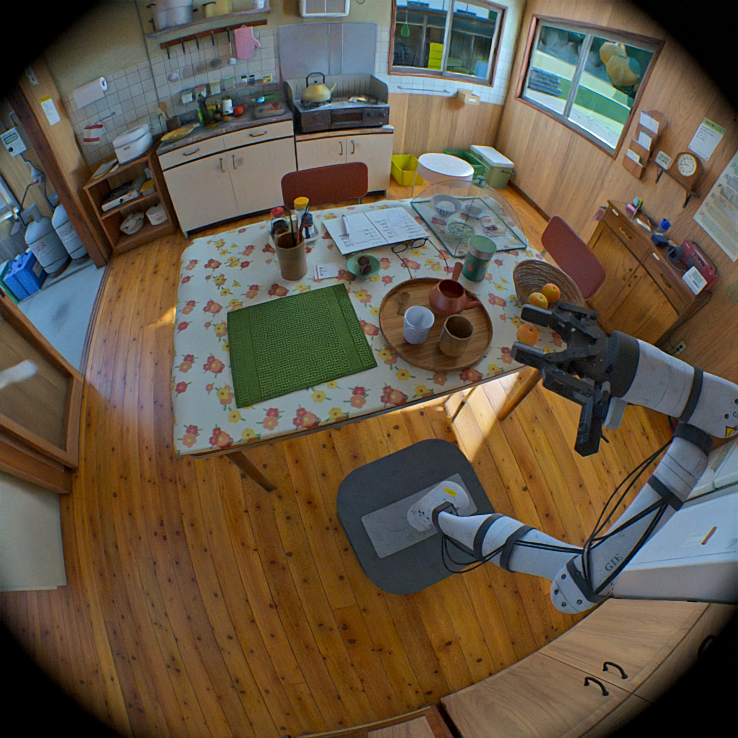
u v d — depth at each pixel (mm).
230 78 1481
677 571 586
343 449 1382
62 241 1752
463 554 896
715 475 842
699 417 225
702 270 1028
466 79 1995
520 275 934
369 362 784
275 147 1773
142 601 908
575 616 921
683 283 1048
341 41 1527
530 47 1552
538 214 2485
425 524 801
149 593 939
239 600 1000
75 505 1084
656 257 1203
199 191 1834
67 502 1081
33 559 713
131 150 1442
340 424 721
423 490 1004
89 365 1529
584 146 1664
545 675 611
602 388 293
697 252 1036
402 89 2016
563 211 2197
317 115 1653
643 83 915
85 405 1390
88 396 1422
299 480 1301
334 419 709
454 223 1074
